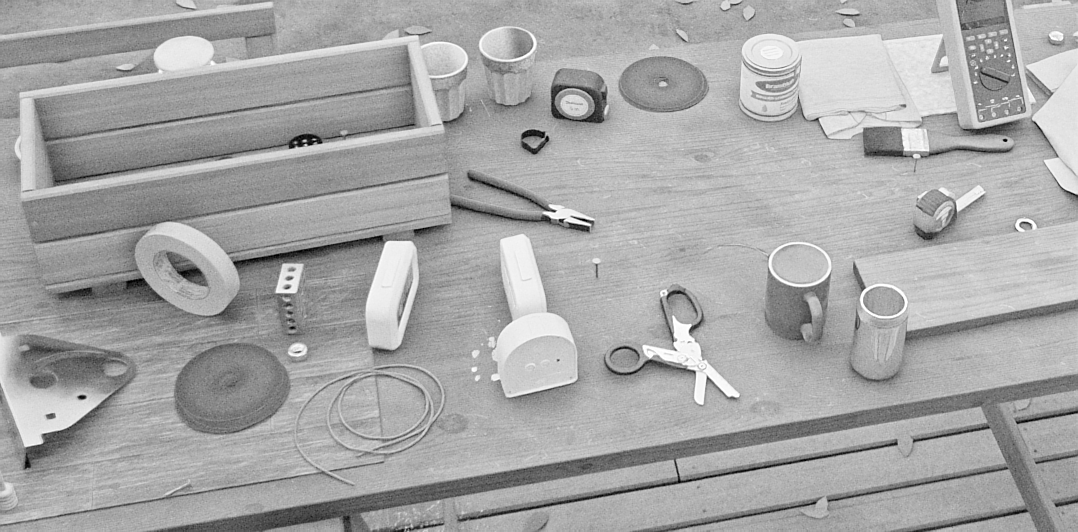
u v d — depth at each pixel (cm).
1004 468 315.3
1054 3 298.5
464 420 214.8
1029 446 318.7
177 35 352.2
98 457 205.8
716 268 238.5
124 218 219.1
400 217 234.6
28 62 344.9
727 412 219.3
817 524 301.4
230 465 206.5
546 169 250.8
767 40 262.4
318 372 218.4
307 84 240.1
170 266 223.4
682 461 309.4
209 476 205.0
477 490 210.4
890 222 248.4
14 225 233.5
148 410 211.6
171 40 242.0
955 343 231.6
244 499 203.2
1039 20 288.6
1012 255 242.6
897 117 265.0
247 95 237.8
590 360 224.0
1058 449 318.7
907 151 258.8
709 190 250.3
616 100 263.9
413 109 248.9
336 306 227.1
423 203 234.5
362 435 211.1
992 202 253.5
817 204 250.0
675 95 265.4
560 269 235.9
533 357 215.4
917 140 260.2
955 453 316.0
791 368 225.8
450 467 209.2
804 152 258.4
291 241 230.6
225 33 355.6
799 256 228.0
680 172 252.7
